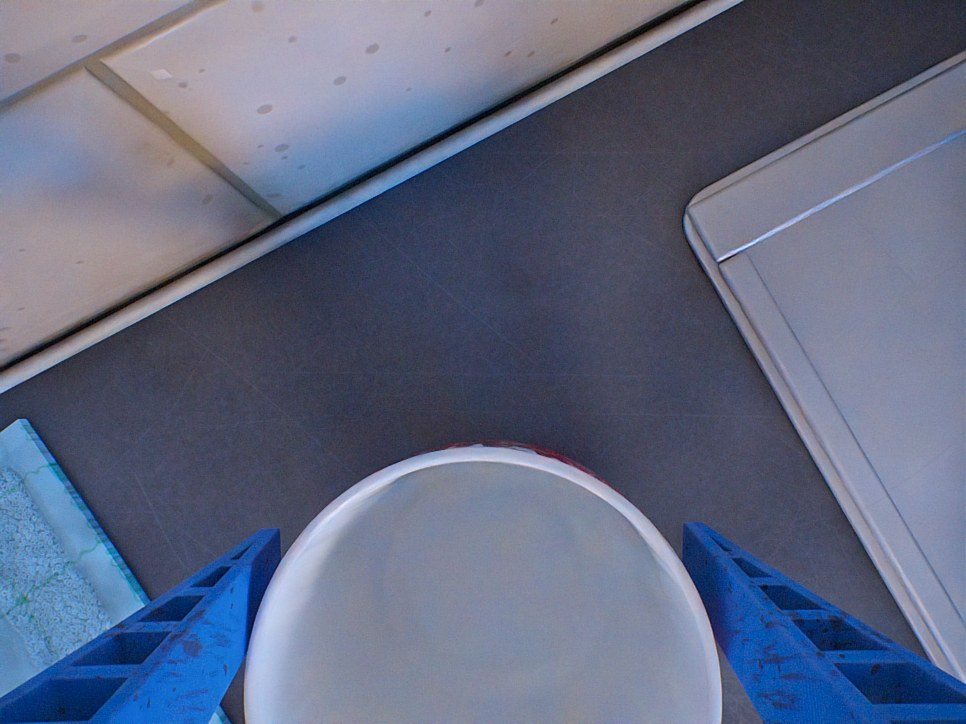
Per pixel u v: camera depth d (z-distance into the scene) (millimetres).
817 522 214
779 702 104
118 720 84
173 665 99
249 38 139
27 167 142
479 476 212
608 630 202
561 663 207
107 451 225
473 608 211
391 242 227
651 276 223
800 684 97
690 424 218
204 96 148
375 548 201
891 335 215
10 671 217
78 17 114
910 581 205
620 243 224
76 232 171
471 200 227
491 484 213
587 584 210
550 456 132
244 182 197
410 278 226
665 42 229
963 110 217
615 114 228
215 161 181
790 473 216
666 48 229
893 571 209
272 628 132
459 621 211
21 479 222
